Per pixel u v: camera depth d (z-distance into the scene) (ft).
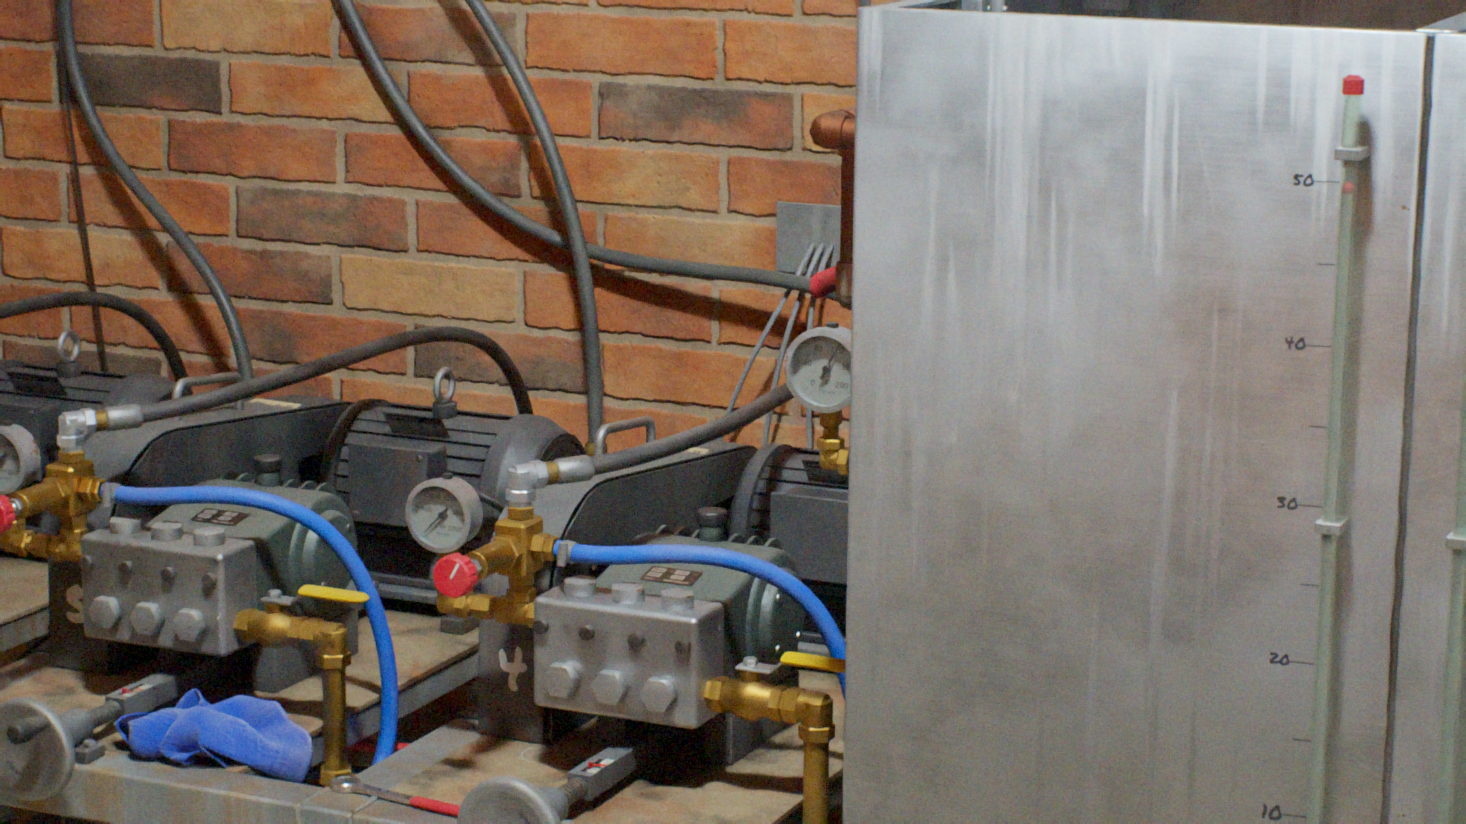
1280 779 7.023
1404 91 6.601
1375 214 6.679
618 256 11.246
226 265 12.149
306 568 9.226
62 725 8.361
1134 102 6.861
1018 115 6.982
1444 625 6.790
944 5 7.626
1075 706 7.204
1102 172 6.924
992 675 7.279
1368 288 6.717
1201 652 7.045
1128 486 7.042
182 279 12.252
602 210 11.389
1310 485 6.859
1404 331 6.701
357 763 12.344
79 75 12.163
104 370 12.502
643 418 9.342
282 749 8.649
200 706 8.792
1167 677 7.092
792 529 9.307
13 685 9.263
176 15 12.022
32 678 9.325
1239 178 6.792
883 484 7.304
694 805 8.243
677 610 8.229
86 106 12.145
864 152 7.160
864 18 7.096
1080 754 7.222
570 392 11.596
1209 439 6.938
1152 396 6.976
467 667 9.708
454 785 8.386
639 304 11.399
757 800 8.287
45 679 9.316
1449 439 6.705
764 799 8.296
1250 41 6.722
